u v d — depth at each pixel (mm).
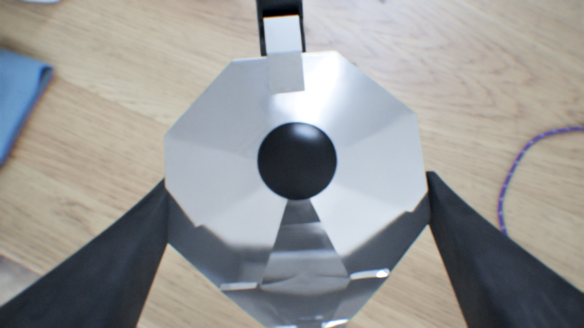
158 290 427
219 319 419
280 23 142
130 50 498
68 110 479
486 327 95
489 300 96
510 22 506
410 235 134
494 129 471
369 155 133
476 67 491
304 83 138
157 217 125
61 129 473
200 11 512
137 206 128
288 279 129
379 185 132
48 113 478
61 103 481
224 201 130
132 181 457
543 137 468
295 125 108
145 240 116
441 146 466
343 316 130
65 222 445
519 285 97
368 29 504
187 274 431
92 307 93
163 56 496
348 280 129
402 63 492
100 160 463
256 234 128
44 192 454
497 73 489
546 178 456
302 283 129
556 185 453
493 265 103
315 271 129
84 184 456
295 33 141
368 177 132
